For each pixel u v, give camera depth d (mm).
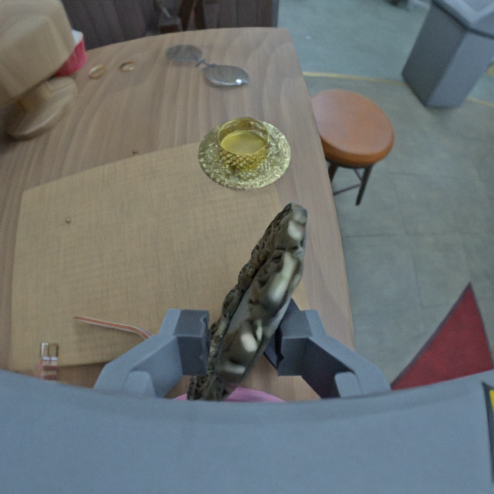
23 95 204
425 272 1101
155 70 285
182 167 228
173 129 248
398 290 1078
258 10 1071
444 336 998
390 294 1073
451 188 1253
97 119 259
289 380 175
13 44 151
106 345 179
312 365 84
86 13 505
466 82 1251
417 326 1024
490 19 805
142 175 226
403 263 1117
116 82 280
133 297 191
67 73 291
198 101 261
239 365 73
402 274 1101
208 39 307
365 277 1100
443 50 1122
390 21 1908
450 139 1377
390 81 1542
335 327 186
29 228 212
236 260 200
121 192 221
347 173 1273
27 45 161
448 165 1306
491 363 940
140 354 74
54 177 235
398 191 1240
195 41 306
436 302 1054
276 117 252
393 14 1981
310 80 1517
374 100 1465
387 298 1068
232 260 200
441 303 1052
